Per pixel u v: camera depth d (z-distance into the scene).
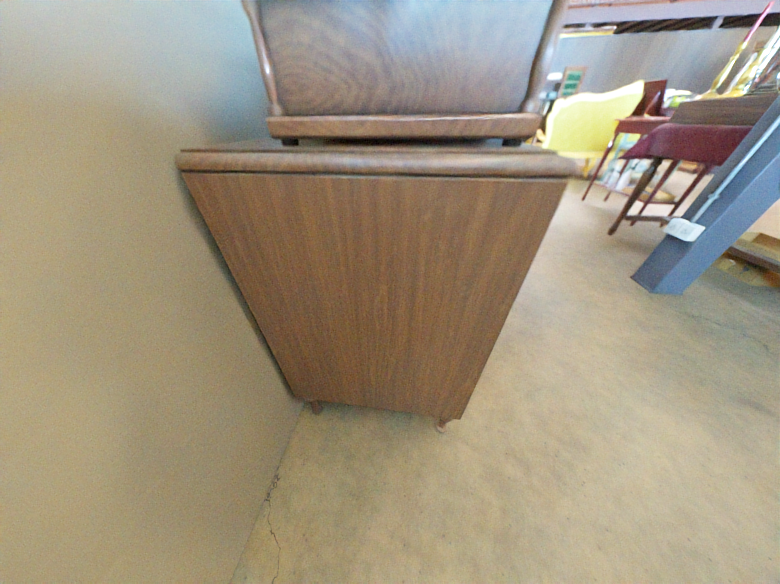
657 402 0.768
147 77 0.270
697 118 1.303
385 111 0.278
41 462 0.211
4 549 0.194
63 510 0.228
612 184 2.313
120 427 0.269
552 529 0.533
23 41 0.186
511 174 0.243
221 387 0.415
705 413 0.738
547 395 0.791
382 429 0.709
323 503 0.573
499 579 0.476
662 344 0.963
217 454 0.418
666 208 2.388
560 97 5.148
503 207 0.264
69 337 0.223
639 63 4.743
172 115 0.301
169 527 0.337
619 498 0.576
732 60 1.222
